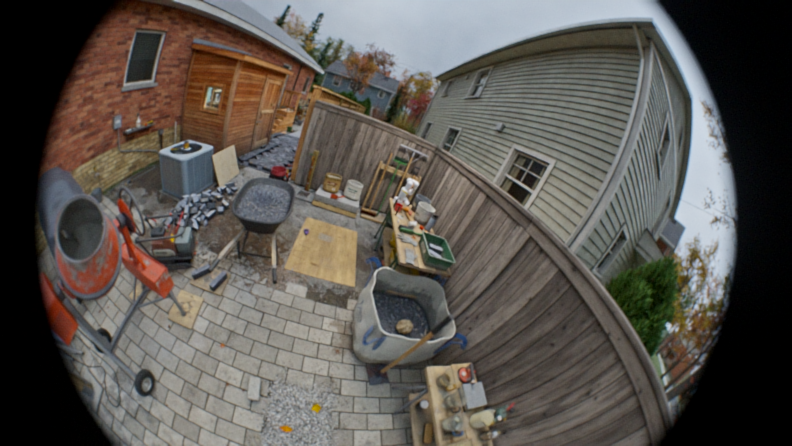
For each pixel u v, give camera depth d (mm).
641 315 576
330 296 2116
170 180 1797
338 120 3231
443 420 825
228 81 2369
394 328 1816
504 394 888
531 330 970
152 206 1558
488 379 1084
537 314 979
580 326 655
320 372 1359
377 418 1153
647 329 436
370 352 1452
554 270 973
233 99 2641
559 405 498
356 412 1152
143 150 1664
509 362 1004
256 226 1704
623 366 286
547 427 460
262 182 2253
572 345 648
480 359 1262
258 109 3751
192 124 2633
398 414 1231
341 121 3245
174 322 938
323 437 865
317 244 2717
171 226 1270
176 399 473
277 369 1208
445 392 1018
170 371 610
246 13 2516
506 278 1365
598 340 507
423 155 3582
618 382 261
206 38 1779
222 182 2727
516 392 817
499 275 1447
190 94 2253
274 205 1962
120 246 433
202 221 1977
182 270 1350
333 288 2229
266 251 2197
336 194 3681
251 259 1990
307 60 6843
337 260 2629
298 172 3697
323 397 1169
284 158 4754
